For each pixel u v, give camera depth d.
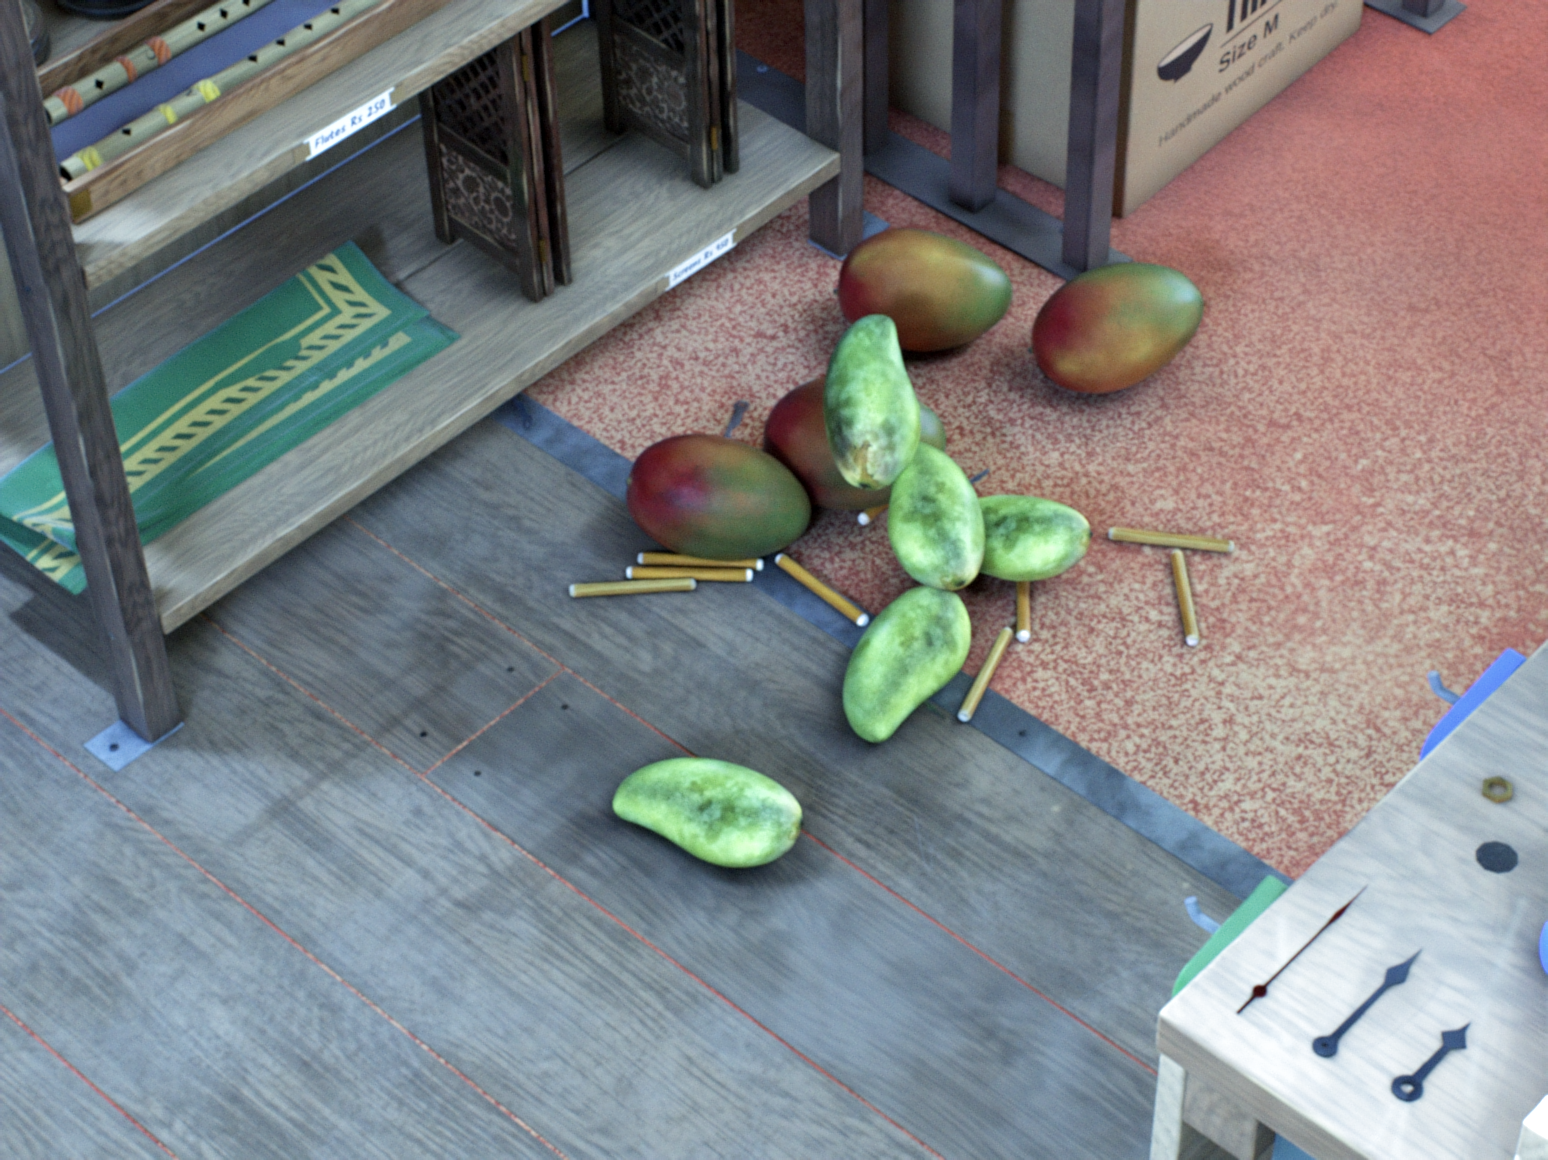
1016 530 2.525
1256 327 2.792
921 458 2.542
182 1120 2.217
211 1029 2.272
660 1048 2.252
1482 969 1.280
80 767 2.451
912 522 2.495
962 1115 2.207
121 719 2.477
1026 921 2.327
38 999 2.294
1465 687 2.484
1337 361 2.758
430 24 2.360
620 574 2.589
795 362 2.771
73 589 2.419
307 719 2.482
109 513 2.302
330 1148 2.198
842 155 2.789
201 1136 2.207
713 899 2.347
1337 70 3.056
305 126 2.275
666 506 2.528
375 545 2.619
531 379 2.602
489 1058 2.249
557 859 2.377
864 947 2.313
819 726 2.467
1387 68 3.056
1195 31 2.841
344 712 2.487
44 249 2.131
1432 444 2.681
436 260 2.695
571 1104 2.220
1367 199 2.915
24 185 2.091
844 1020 2.266
